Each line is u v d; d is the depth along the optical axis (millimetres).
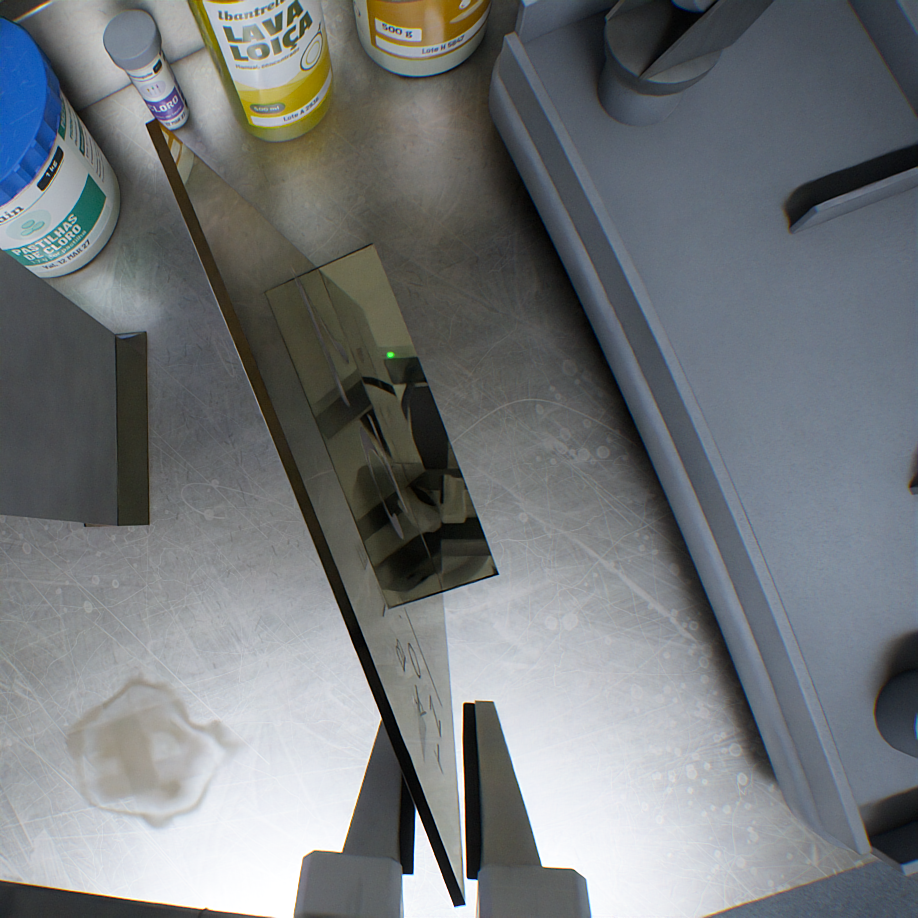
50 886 508
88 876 501
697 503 367
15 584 524
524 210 453
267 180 494
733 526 335
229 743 482
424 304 466
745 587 345
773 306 360
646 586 427
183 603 494
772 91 363
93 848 502
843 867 392
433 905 447
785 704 343
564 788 433
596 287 384
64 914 94
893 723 324
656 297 375
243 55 397
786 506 355
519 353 451
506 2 461
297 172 489
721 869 409
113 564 507
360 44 483
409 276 469
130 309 513
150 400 507
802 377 356
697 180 372
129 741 498
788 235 360
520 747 440
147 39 423
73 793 507
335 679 468
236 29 375
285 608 478
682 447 360
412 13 410
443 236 465
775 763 369
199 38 499
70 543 516
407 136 473
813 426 353
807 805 348
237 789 480
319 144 487
